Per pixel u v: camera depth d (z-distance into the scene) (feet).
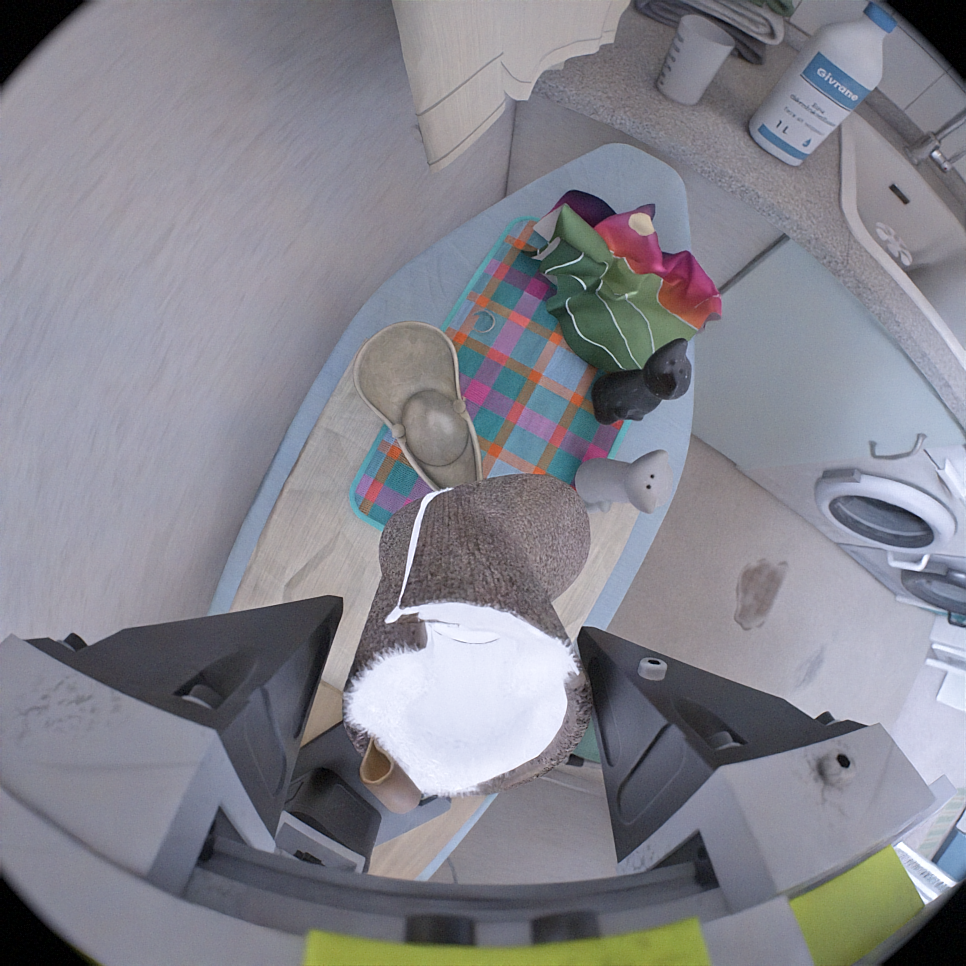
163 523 0.863
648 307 1.063
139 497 0.738
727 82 1.131
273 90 0.469
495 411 1.081
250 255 0.721
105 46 0.171
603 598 1.084
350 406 1.081
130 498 0.708
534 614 0.278
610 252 1.036
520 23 0.399
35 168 0.208
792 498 3.759
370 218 1.064
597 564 1.084
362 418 1.081
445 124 0.425
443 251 1.110
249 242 0.694
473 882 1.917
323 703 1.011
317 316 1.128
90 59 0.168
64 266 0.337
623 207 1.138
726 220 1.422
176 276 0.566
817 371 1.835
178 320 0.631
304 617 0.270
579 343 1.085
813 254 1.176
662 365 0.752
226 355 0.832
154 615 0.946
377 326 1.095
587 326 1.090
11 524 0.397
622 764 0.219
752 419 2.786
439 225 1.545
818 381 1.900
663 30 1.140
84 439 0.522
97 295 0.423
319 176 0.752
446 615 0.236
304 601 0.302
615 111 1.099
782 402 2.333
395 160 0.970
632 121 1.109
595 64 1.103
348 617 1.058
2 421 0.334
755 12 0.837
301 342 1.125
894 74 0.868
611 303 1.096
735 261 1.618
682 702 0.214
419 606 0.252
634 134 1.164
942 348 1.114
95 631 0.692
